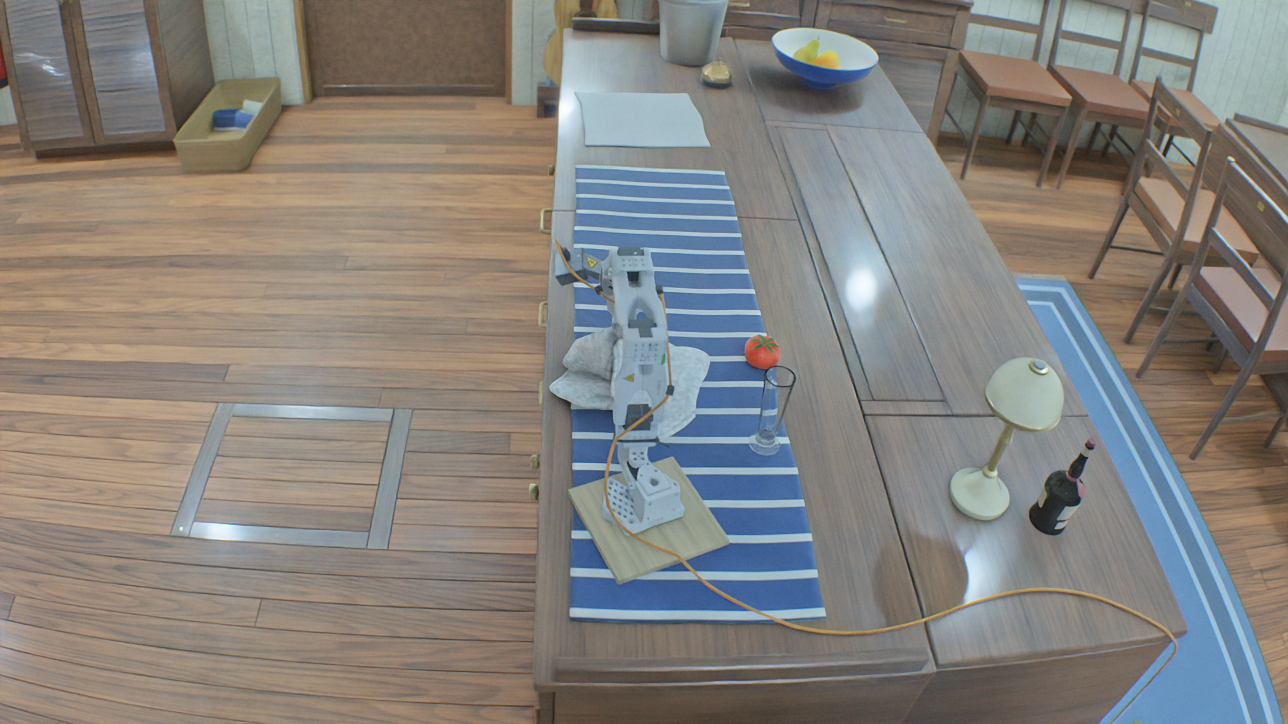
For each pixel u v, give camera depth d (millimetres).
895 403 1399
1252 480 2532
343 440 2444
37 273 2920
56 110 3357
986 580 1144
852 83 2356
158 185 3406
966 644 1066
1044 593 1129
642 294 1132
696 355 1392
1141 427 2691
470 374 2682
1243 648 2022
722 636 1064
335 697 1861
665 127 2049
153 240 3109
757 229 1751
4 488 2163
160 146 3609
